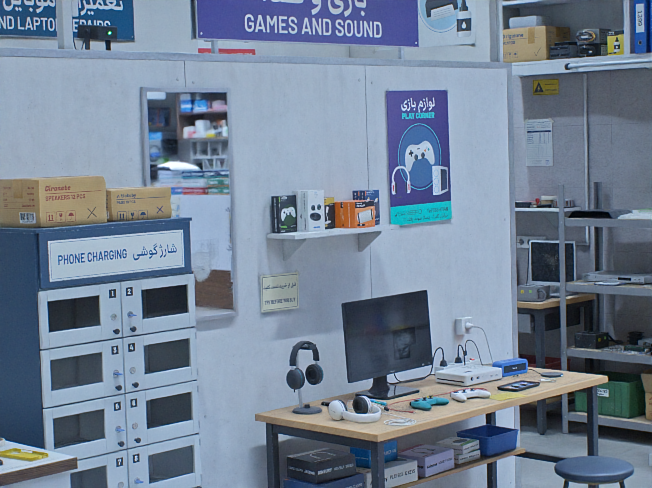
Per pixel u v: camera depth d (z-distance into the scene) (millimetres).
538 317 8338
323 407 5590
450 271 6430
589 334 8311
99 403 4635
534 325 8407
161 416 5084
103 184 4686
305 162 5738
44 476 4143
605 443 8120
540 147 8938
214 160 5366
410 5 6225
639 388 8424
